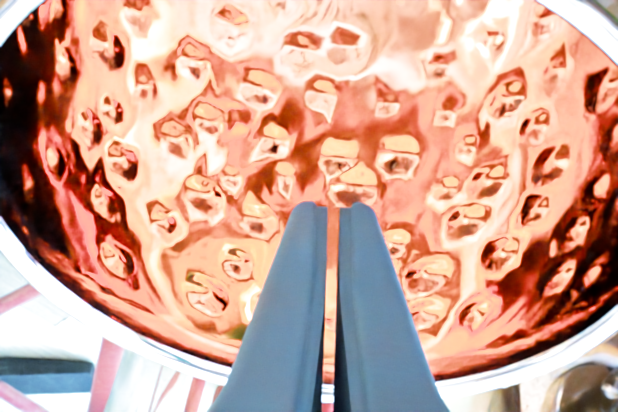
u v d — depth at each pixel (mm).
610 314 216
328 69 279
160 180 256
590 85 257
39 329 2319
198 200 258
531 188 254
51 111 244
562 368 335
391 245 257
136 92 261
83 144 248
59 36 250
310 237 151
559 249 241
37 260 223
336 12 283
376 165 269
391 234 259
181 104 266
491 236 252
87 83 254
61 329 2313
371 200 264
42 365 2360
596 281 225
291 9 282
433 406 132
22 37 240
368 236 151
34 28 244
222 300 246
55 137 242
